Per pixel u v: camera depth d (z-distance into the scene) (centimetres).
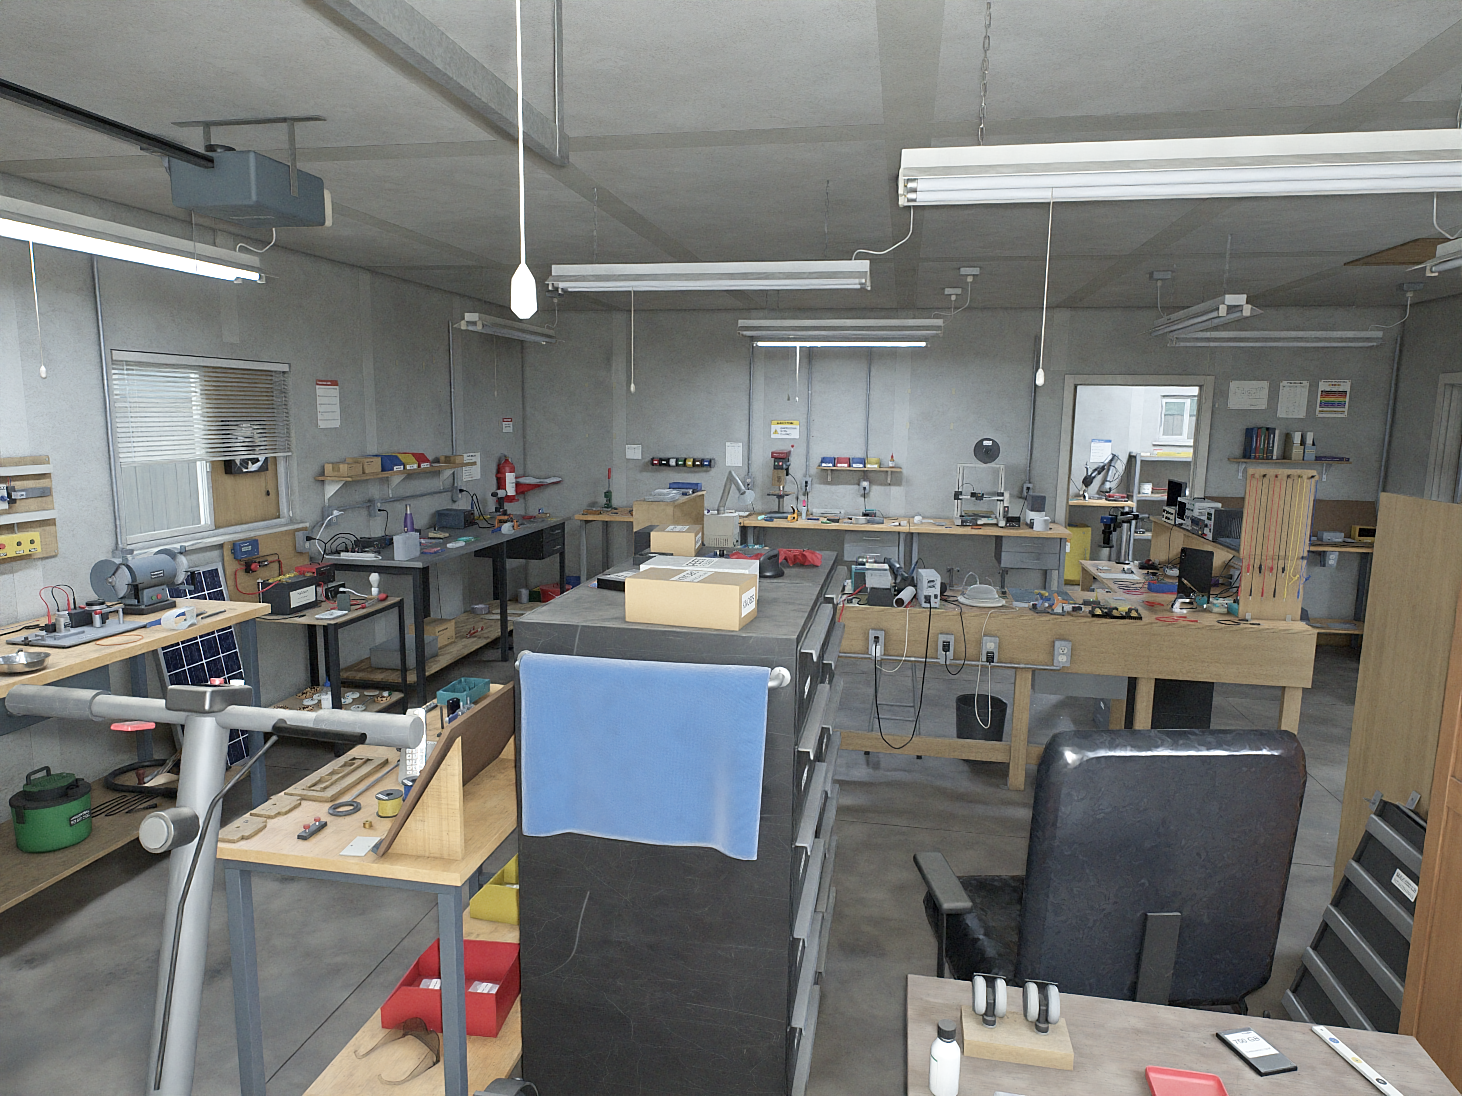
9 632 341.1
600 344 804.3
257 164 262.6
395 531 625.3
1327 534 689.6
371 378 589.4
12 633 341.7
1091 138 283.3
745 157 310.1
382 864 186.1
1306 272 538.1
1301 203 365.2
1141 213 387.3
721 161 315.5
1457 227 406.0
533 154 309.8
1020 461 753.2
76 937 308.3
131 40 217.1
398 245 490.8
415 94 251.9
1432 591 261.5
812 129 277.8
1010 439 752.1
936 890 217.1
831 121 270.3
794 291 656.9
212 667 446.6
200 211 273.9
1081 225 413.7
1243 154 182.3
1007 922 237.6
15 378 353.7
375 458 565.5
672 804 177.7
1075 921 189.4
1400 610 277.7
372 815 208.2
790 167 322.0
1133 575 530.0
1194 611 437.7
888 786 442.2
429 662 579.1
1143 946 190.9
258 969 292.3
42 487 364.4
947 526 720.1
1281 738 184.1
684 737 175.5
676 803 177.6
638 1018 194.9
